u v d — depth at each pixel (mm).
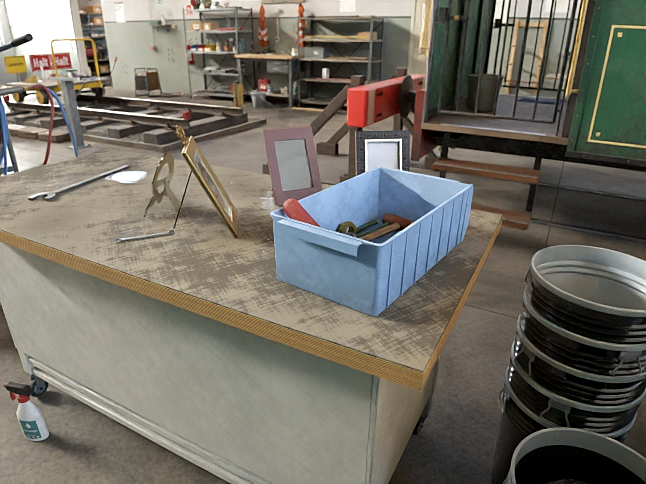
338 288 828
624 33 2357
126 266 969
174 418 1298
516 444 1241
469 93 3597
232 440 1198
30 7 11714
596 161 2977
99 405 1529
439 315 810
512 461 972
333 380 941
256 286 898
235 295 867
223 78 9639
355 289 805
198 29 8918
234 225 1123
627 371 1017
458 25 3359
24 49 12428
